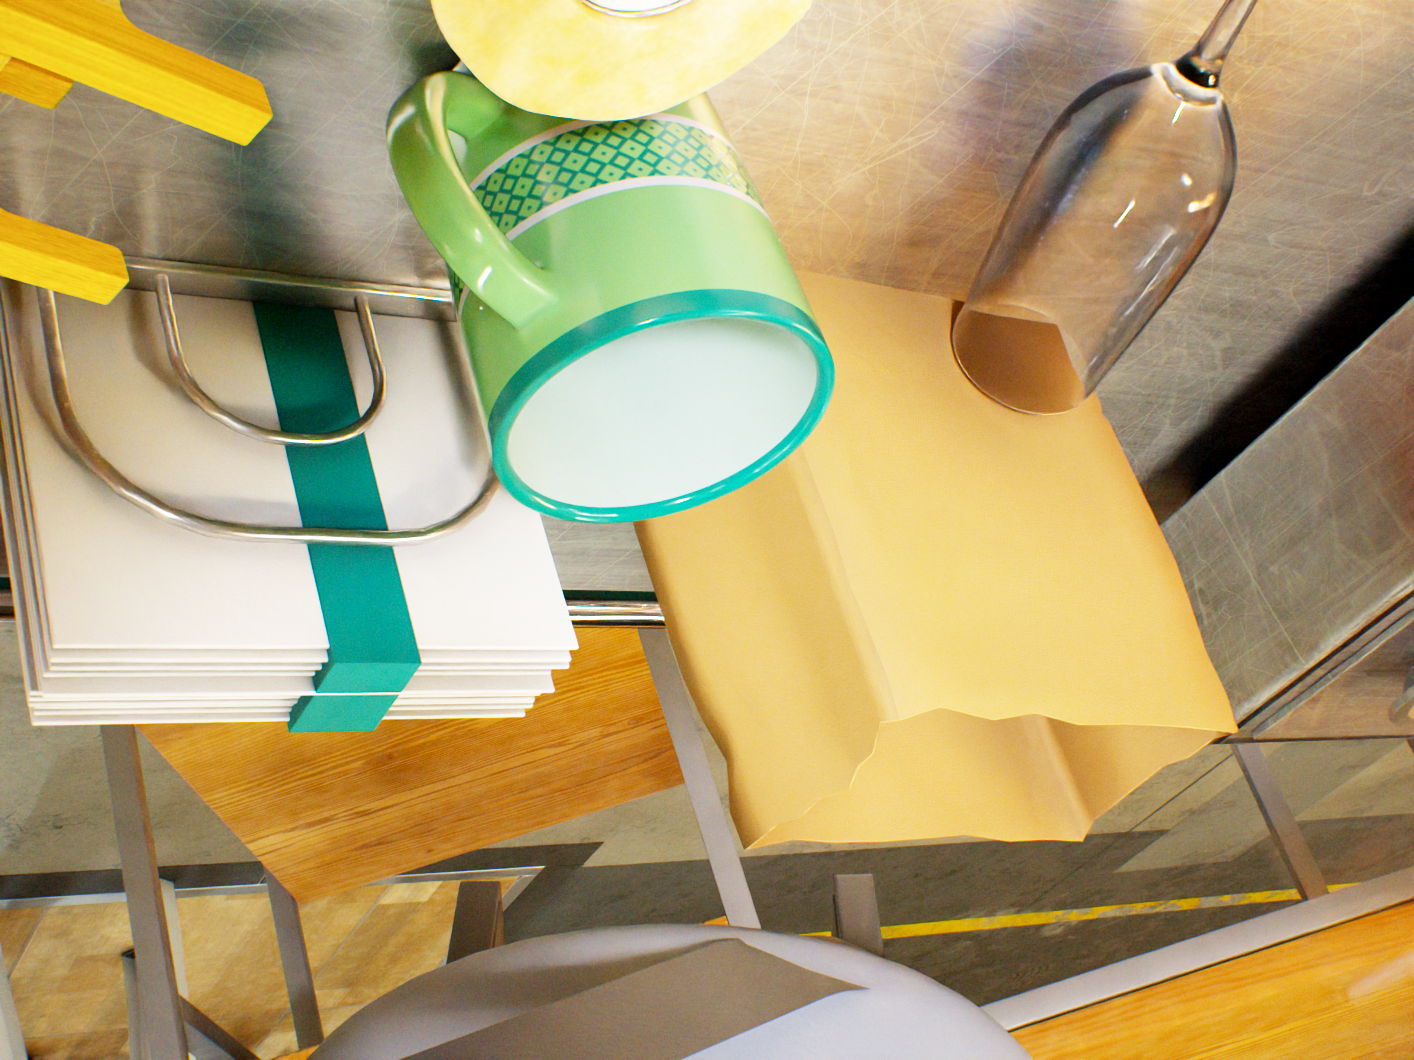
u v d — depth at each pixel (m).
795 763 0.600
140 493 0.513
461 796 1.999
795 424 0.525
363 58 0.518
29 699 0.501
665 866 3.665
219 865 3.109
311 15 0.501
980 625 0.601
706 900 3.883
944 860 4.088
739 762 0.615
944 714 0.692
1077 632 0.624
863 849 3.892
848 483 0.599
